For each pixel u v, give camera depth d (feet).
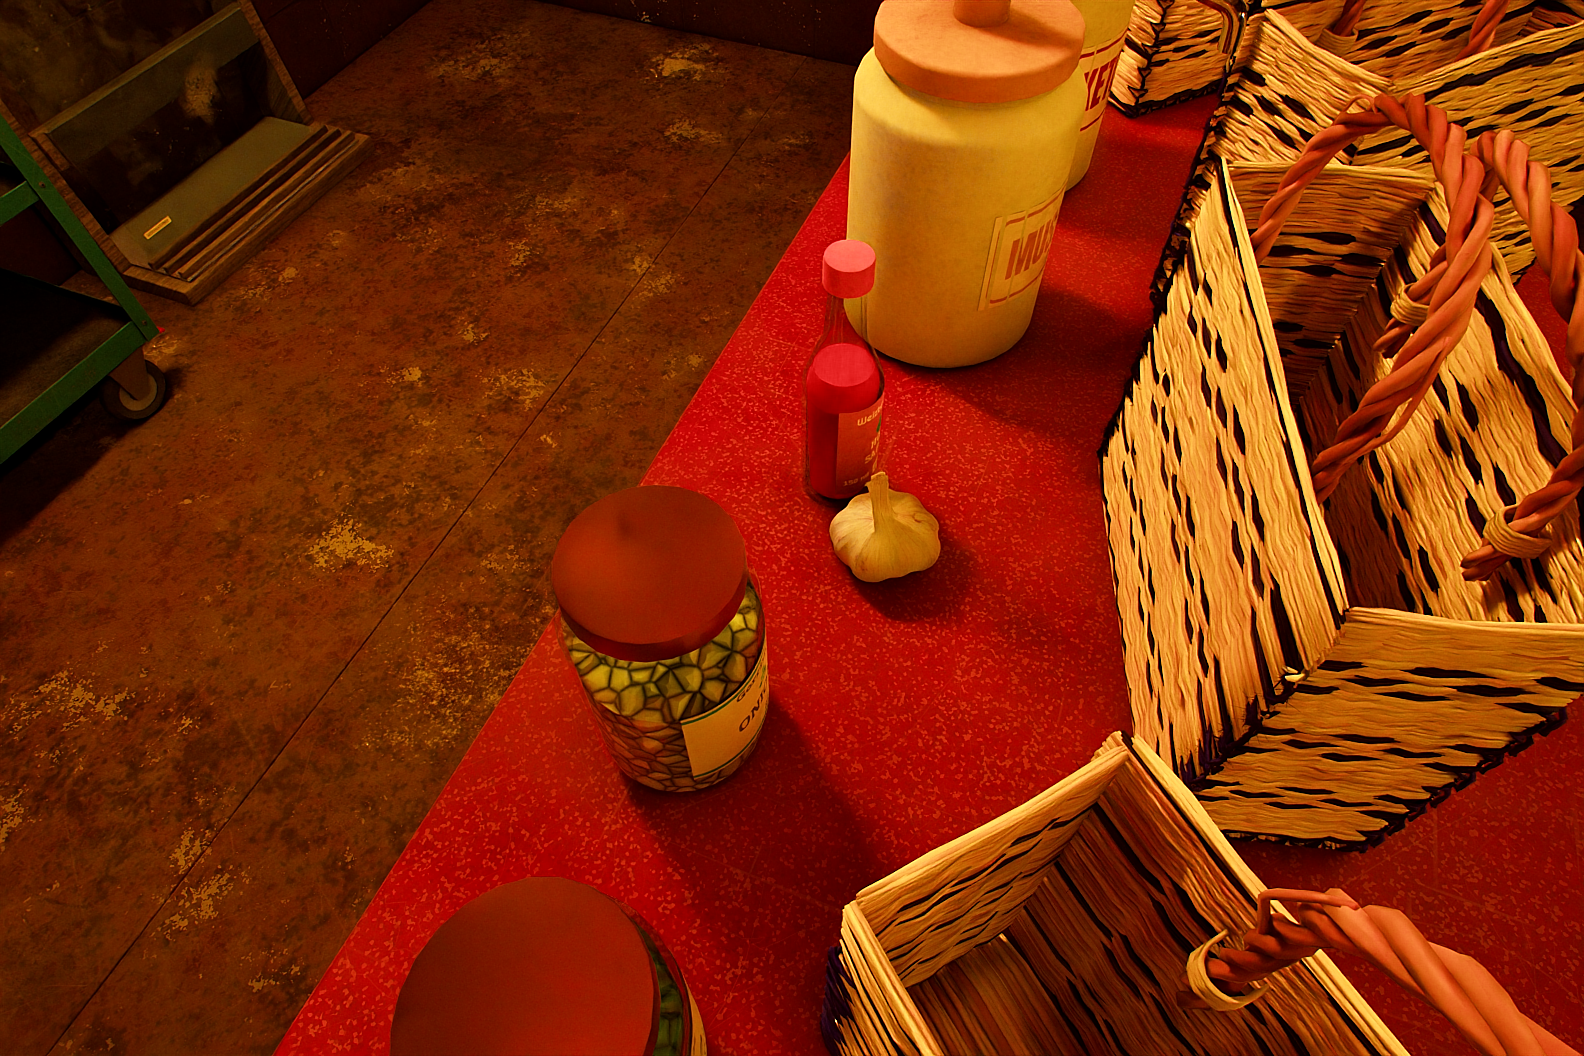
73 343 5.721
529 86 8.544
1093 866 1.081
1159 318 1.648
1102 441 1.909
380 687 5.033
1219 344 1.363
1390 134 1.645
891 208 1.864
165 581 5.440
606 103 8.374
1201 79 2.740
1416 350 0.961
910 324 2.052
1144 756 0.890
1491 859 1.506
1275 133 1.799
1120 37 2.238
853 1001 0.976
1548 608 1.129
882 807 1.559
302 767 4.776
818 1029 1.369
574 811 1.559
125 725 4.920
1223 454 1.314
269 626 5.259
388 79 8.619
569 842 1.529
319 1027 1.377
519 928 0.986
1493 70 1.631
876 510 1.693
